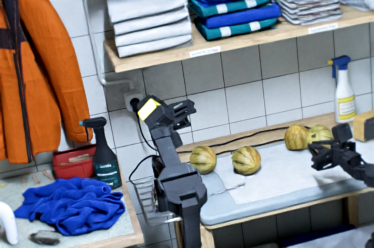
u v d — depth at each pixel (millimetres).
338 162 1917
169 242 2764
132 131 2558
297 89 2649
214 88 2570
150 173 2636
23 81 2218
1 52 2205
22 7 2213
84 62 2425
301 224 2876
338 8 2251
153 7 2117
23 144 2285
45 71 2371
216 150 2526
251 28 2197
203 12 2157
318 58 2622
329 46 2614
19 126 2266
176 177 1632
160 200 2079
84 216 2050
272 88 2623
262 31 2233
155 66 2489
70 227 2040
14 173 2514
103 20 2387
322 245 2067
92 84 2460
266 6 2220
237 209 2065
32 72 2275
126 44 2145
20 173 2519
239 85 2589
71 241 2022
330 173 2191
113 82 2453
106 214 2088
